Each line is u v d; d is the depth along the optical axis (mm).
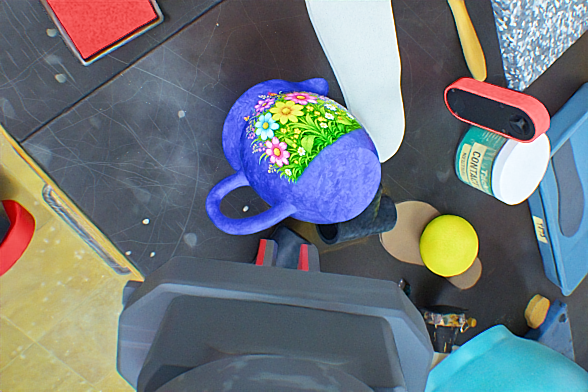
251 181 448
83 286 1430
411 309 229
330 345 192
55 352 1443
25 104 381
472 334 881
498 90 589
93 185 430
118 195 444
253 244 546
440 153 677
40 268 1346
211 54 451
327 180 405
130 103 425
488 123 608
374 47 535
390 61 545
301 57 505
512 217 833
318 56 517
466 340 875
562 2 684
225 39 454
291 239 527
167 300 208
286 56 495
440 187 700
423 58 602
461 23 604
